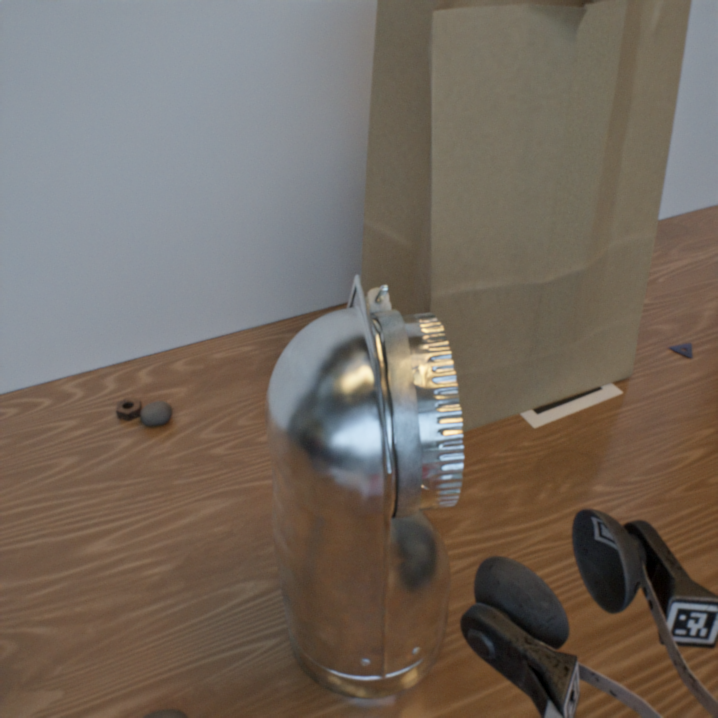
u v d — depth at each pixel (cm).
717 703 25.4
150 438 66.6
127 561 56.5
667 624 27.6
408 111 57.3
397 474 36.4
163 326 74.6
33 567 56.2
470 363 61.6
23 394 71.5
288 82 66.2
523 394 66.3
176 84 62.5
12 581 55.3
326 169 72.4
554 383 67.4
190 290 73.6
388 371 36.3
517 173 52.4
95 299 70.1
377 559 39.6
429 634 46.4
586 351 67.0
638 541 30.1
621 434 65.9
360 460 35.3
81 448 65.8
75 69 58.8
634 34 51.0
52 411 69.5
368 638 43.9
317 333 37.8
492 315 59.3
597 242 58.9
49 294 68.0
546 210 54.2
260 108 66.5
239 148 67.7
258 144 68.2
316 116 69.0
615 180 57.0
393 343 36.9
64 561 56.6
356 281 38.4
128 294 71.1
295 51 65.0
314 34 64.8
